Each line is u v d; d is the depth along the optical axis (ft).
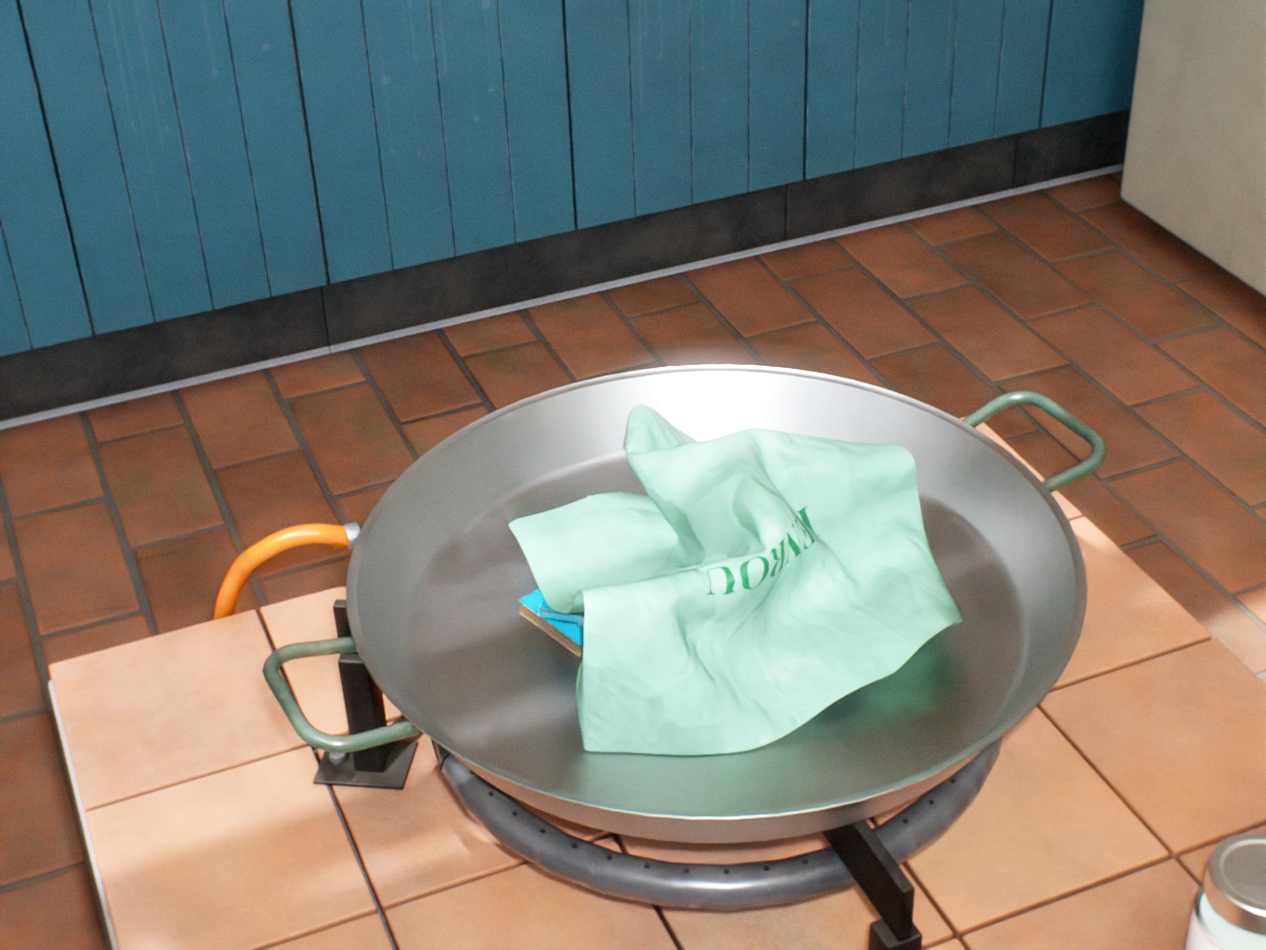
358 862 3.794
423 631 3.673
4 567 8.173
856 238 10.458
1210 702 4.103
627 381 4.140
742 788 3.288
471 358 9.508
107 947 6.382
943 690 3.484
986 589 3.728
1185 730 4.032
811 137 9.819
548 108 9.125
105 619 7.864
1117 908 3.625
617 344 9.586
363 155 8.869
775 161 9.808
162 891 3.740
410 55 8.701
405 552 3.777
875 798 3.095
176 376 9.324
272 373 9.458
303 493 8.567
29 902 6.550
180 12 8.177
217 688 4.245
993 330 9.578
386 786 3.955
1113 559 4.535
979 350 9.422
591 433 4.127
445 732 3.425
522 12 8.810
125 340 9.115
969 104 10.112
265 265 8.973
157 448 8.913
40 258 8.506
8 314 8.584
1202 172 9.696
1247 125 9.273
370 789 3.961
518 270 9.787
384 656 3.475
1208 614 7.647
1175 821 3.811
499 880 3.736
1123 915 3.610
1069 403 8.989
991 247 10.321
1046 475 8.496
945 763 3.105
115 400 9.253
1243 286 9.873
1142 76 9.970
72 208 8.443
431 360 9.505
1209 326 9.565
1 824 6.869
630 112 9.317
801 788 3.283
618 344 9.586
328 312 9.474
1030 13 9.959
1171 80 9.747
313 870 3.774
